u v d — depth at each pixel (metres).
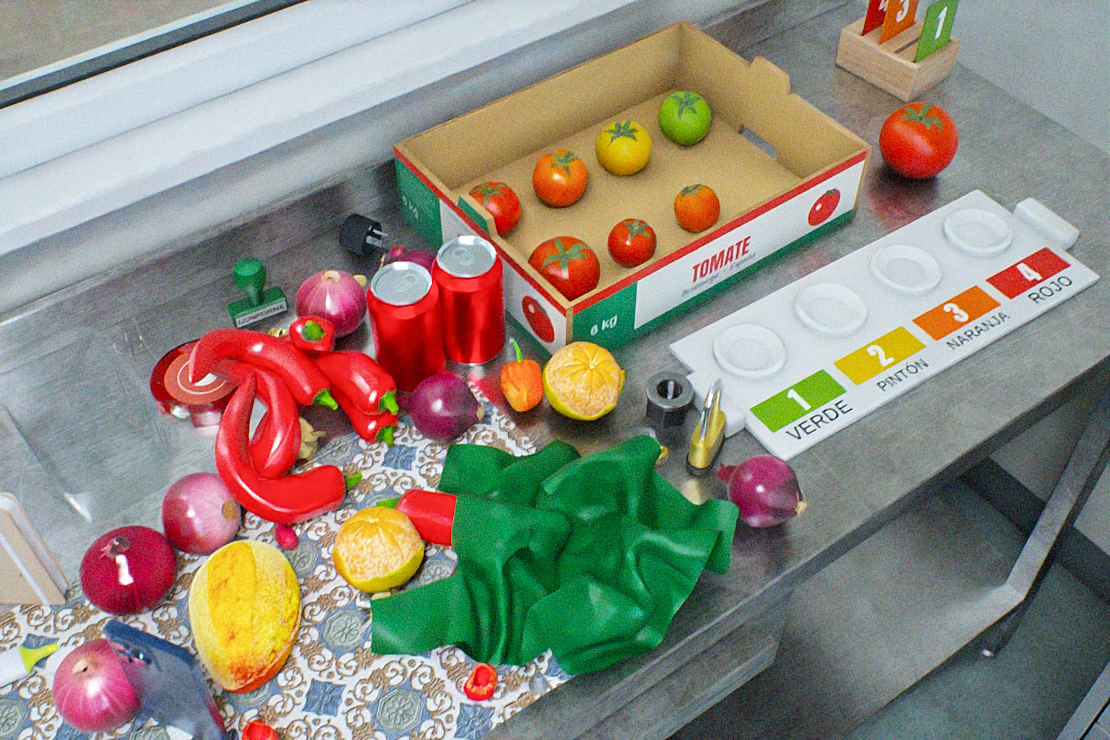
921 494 1.123
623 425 1.145
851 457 1.118
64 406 1.163
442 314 1.148
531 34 1.295
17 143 1.095
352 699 0.957
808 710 1.701
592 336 1.169
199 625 0.954
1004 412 1.154
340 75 1.218
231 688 0.940
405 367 1.134
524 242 1.310
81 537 1.062
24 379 1.186
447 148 1.324
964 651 1.788
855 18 1.611
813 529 1.065
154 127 1.161
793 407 1.148
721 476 1.079
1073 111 1.674
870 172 1.395
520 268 1.156
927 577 1.846
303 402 1.081
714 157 1.407
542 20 1.292
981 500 2.185
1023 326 1.230
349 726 0.942
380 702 0.955
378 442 1.130
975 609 1.808
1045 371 1.189
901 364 1.185
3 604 1.017
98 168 1.120
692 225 1.297
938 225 1.322
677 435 1.137
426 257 1.213
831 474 1.105
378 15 1.244
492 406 1.159
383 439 1.115
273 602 0.958
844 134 1.290
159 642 0.826
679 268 1.190
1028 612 2.031
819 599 1.820
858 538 1.094
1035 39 1.675
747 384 1.168
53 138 1.113
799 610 1.808
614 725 0.996
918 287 1.245
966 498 2.188
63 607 1.013
